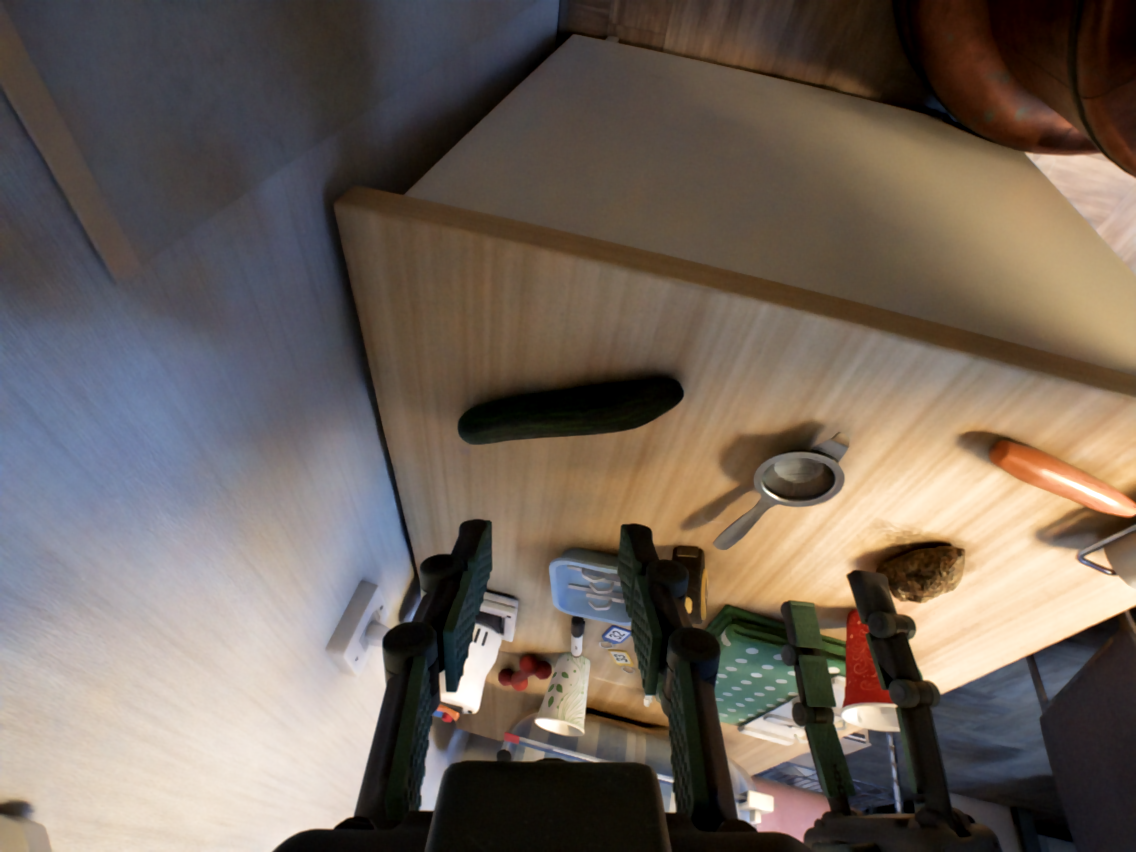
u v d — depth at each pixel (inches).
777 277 15.85
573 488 21.16
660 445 18.22
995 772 117.61
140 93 8.64
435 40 17.96
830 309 13.66
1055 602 19.76
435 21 17.61
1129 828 47.45
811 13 30.69
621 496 20.85
